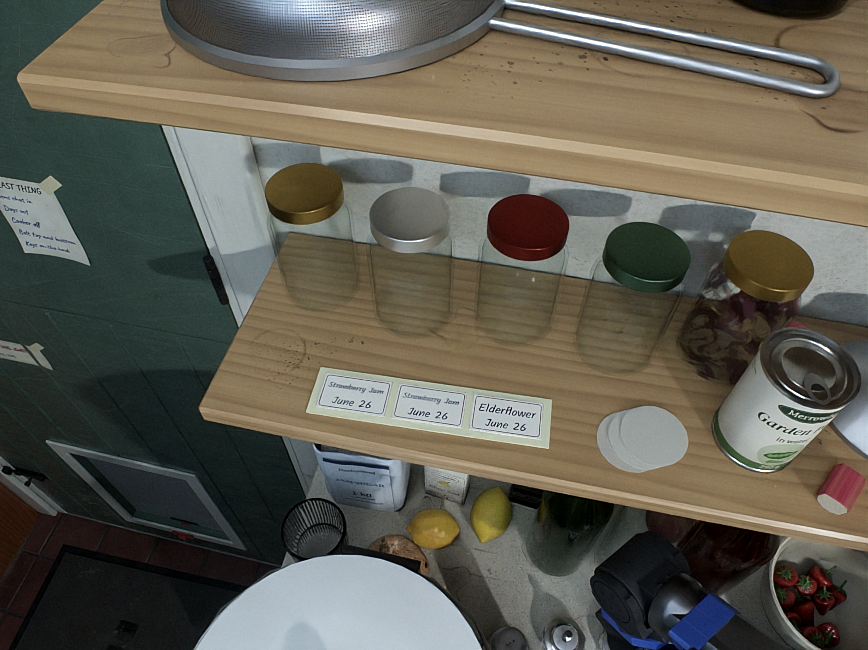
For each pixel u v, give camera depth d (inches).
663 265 18.10
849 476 18.35
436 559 33.91
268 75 10.93
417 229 18.93
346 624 22.21
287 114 10.57
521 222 19.15
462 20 11.42
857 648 29.64
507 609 32.34
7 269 32.90
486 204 22.52
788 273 17.96
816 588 31.45
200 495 54.43
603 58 11.45
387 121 10.33
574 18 12.20
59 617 64.36
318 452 30.52
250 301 28.96
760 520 18.34
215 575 67.57
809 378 16.72
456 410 20.42
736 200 9.98
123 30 12.13
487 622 31.95
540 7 12.28
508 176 21.35
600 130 10.12
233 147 21.89
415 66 11.16
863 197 9.41
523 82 10.98
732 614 19.21
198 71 11.17
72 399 44.73
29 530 70.04
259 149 22.73
